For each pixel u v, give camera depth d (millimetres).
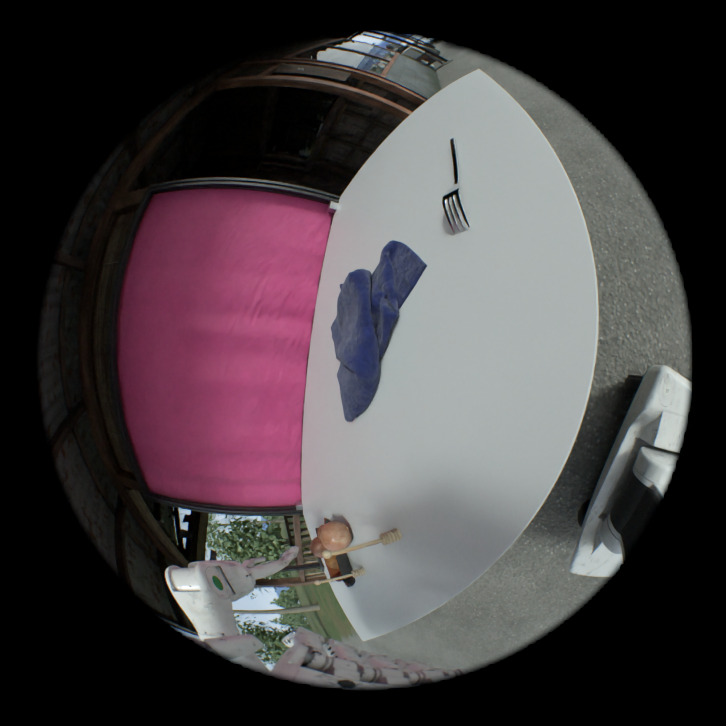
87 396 315
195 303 590
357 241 443
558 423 88
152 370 527
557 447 85
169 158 552
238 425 749
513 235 119
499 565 493
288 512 849
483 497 128
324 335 617
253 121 971
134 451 478
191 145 769
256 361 754
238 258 635
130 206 279
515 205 110
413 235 248
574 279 78
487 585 469
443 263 199
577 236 67
